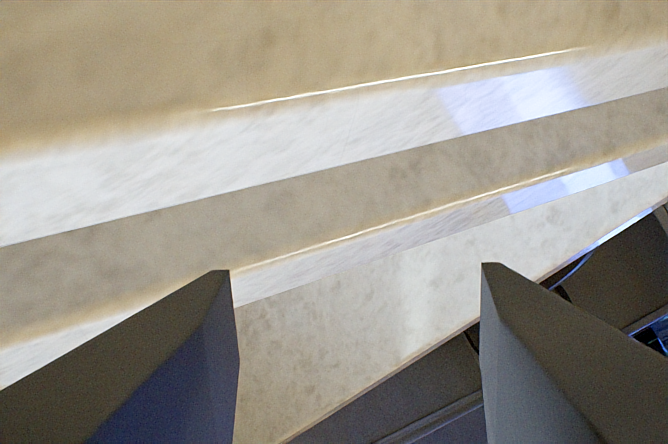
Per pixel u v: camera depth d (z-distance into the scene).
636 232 4.176
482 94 0.206
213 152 0.162
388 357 0.668
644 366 0.073
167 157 0.154
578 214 0.563
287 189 0.258
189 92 0.147
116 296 0.219
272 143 0.171
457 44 0.188
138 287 0.223
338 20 0.168
